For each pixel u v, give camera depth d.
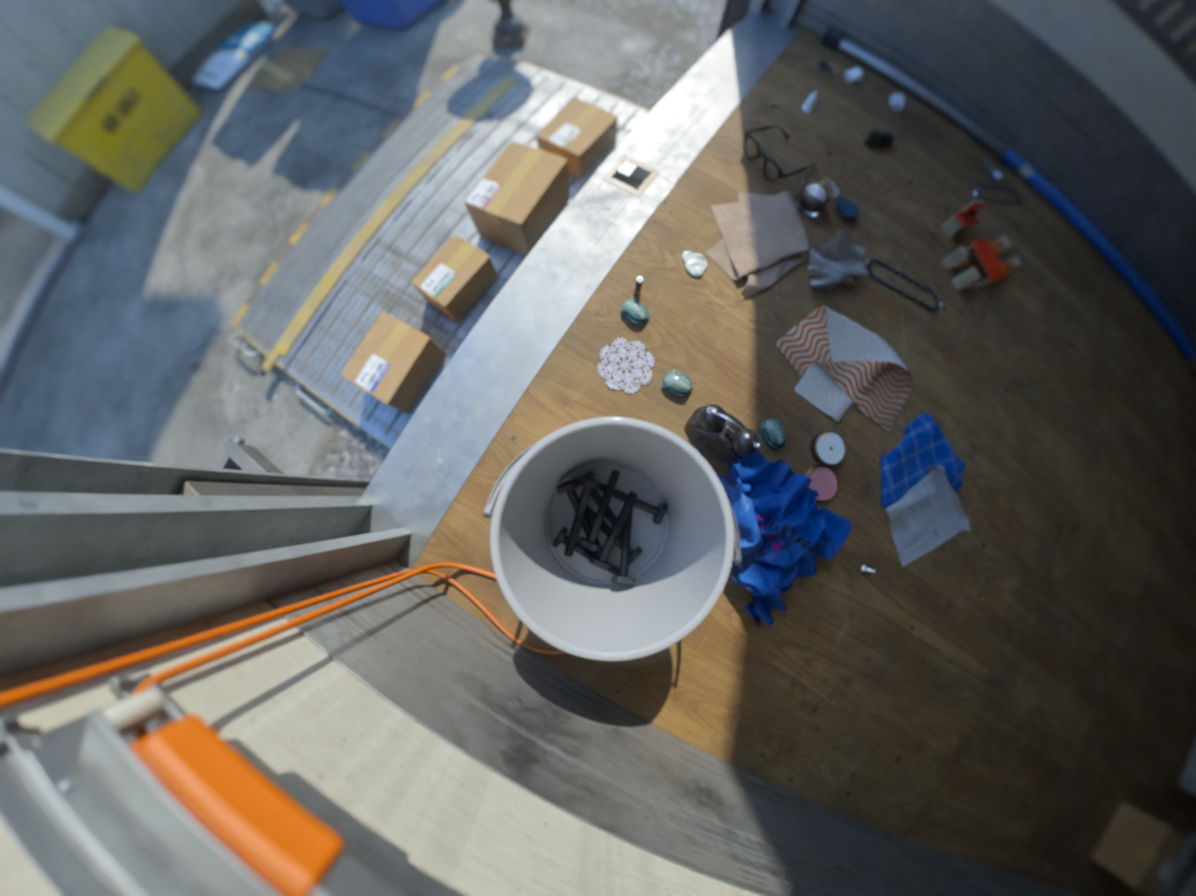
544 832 0.295
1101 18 0.360
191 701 0.205
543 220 1.197
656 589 0.546
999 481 0.668
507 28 1.358
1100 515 0.658
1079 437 0.680
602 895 0.253
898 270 0.717
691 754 0.578
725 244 0.715
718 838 0.391
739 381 0.687
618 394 0.684
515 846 0.265
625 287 0.707
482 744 0.363
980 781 0.594
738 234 0.717
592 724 0.520
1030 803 0.581
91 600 0.164
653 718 0.622
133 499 0.257
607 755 0.464
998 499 0.664
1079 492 0.665
